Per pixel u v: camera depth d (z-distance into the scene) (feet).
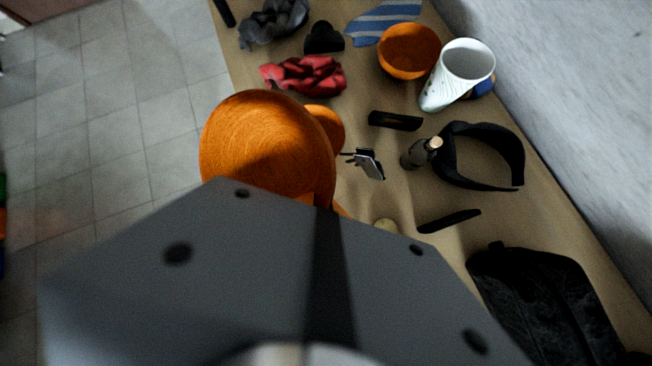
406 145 1.225
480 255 1.002
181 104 4.709
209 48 5.070
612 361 0.701
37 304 3.797
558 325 0.720
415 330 0.171
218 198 0.252
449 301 0.221
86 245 4.020
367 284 0.202
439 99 1.107
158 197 4.183
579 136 0.999
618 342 0.722
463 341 0.177
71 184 4.364
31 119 4.842
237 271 0.165
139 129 4.607
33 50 5.387
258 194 0.297
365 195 1.165
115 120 4.702
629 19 0.746
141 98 4.813
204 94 4.743
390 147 1.228
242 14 1.557
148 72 4.992
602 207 1.014
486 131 1.105
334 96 1.302
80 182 4.364
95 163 4.457
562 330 0.716
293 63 1.269
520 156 1.042
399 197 1.152
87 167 4.443
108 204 4.205
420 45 1.295
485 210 1.109
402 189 1.162
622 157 0.888
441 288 0.237
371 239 0.288
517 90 1.189
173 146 4.453
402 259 0.267
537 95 1.103
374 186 1.175
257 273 0.169
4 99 5.035
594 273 1.007
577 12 0.859
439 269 0.275
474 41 0.965
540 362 0.734
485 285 0.905
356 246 0.258
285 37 1.479
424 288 0.227
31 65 5.260
